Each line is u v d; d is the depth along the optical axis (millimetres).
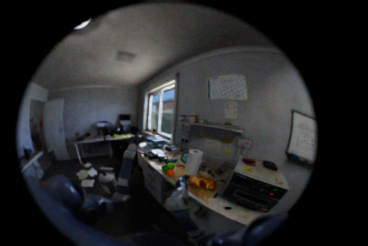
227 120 746
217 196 396
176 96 1262
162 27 240
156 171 742
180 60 930
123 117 2326
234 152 710
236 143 690
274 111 310
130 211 723
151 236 307
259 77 316
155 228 511
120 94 2156
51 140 873
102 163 1775
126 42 424
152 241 248
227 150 775
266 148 420
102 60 656
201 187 477
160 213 766
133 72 1331
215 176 628
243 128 616
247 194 236
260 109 435
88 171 1297
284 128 239
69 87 975
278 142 306
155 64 1087
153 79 1735
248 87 467
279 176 146
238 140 656
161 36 397
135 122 2746
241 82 507
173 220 651
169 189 840
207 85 837
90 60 517
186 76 1047
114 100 2103
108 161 1937
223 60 540
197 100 1002
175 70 1189
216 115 840
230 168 739
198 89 952
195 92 999
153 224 571
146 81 1887
